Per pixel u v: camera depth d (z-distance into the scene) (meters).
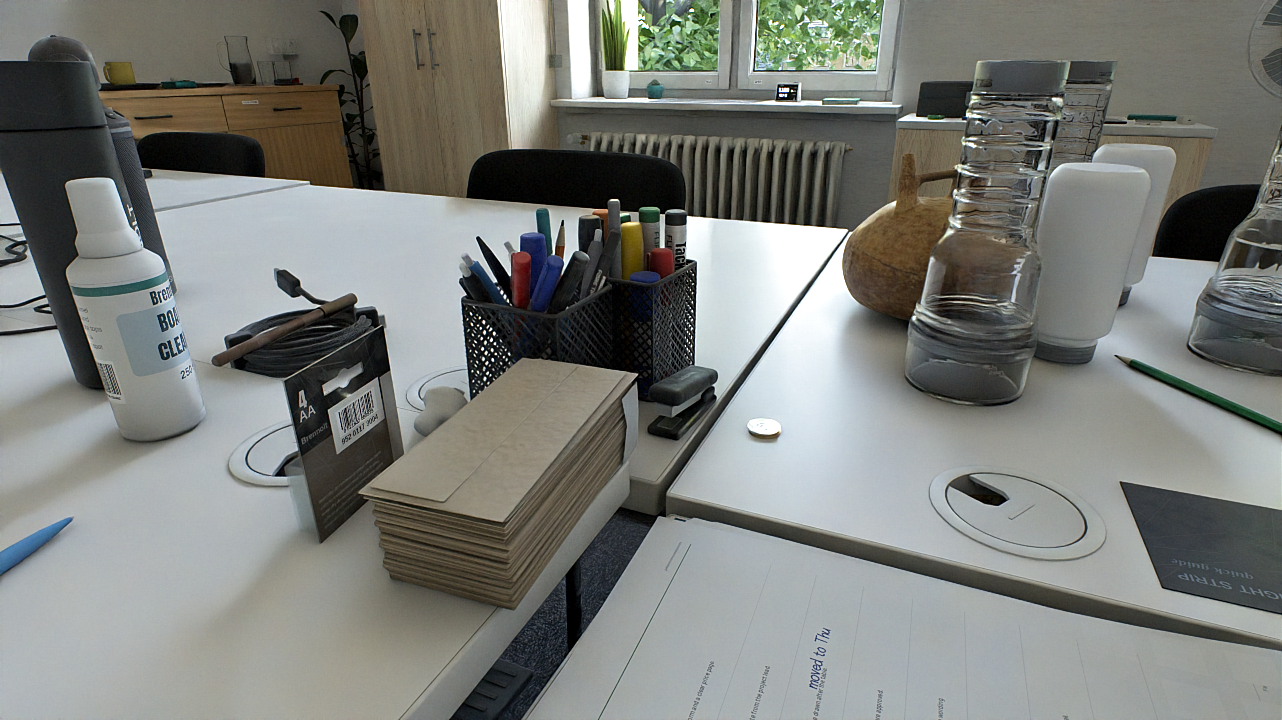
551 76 3.315
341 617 0.310
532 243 0.460
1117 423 0.512
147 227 0.752
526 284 0.438
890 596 0.348
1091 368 0.605
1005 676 0.302
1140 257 0.727
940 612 0.337
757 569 0.367
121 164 0.718
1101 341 0.664
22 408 0.503
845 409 0.535
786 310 0.745
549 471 0.326
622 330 0.530
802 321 0.719
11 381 0.546
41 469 0.426
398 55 3.196
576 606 1.071
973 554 0.376
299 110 3.178
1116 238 0.556
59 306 0.503
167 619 0.310
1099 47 2.420
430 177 3.368
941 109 2.476
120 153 0.716
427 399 0.453
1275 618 0.332
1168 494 0.426
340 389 0.361
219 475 0.419
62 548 0.356
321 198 1.395
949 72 2.643
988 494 0.456
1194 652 0.310
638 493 0.445
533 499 0.316
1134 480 0.442
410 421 0.482
